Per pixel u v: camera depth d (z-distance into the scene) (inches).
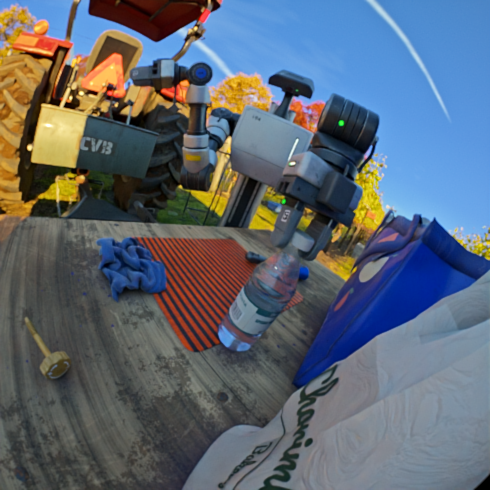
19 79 22.45
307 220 267.59
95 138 29.47
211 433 5.75
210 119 28.36
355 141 7.92
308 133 27.36
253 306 9.40
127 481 2.66
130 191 63.94
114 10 54.59
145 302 11.74
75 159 28.69
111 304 10.27
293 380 9.80
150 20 64.93
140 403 5.97
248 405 7.63
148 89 52.95
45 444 2.31
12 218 11.11
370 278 9.88
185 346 9.89
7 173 29.80
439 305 2.65
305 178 7.97
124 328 9.26
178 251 19.28
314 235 9.42
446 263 6.78
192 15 57.58
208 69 16.53
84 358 6.54
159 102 55.39
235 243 27.05
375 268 10.12
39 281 8.54
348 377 2.65
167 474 3.48
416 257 7.13
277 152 28.77
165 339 9.85
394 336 2.49
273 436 3.71
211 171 24.52
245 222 40.52
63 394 4.53
